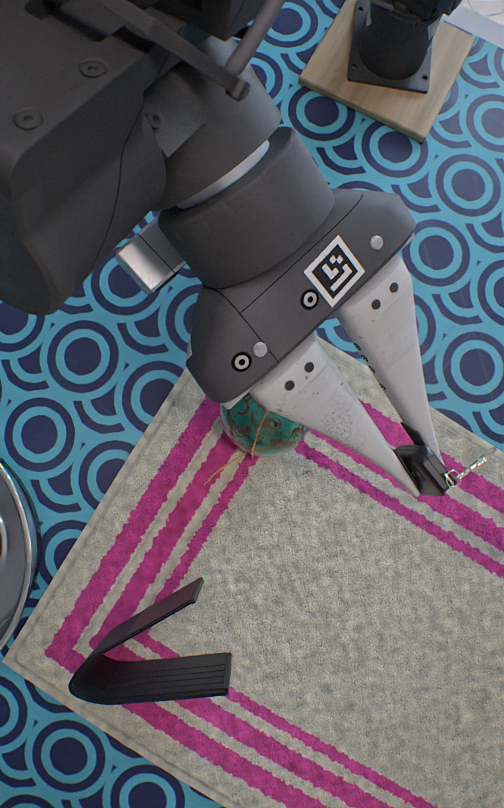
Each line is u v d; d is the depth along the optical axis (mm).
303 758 465
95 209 150
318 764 464
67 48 129
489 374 510
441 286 520
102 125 135
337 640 478
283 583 485
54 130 120
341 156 536
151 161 161
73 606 483
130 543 490
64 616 482
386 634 478
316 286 225
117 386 510
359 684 473
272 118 188
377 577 485
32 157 118
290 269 218
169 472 497
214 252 200
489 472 495
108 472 501
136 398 509
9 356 514
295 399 243
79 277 159
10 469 493
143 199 167
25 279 154
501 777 461
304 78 535
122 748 471
